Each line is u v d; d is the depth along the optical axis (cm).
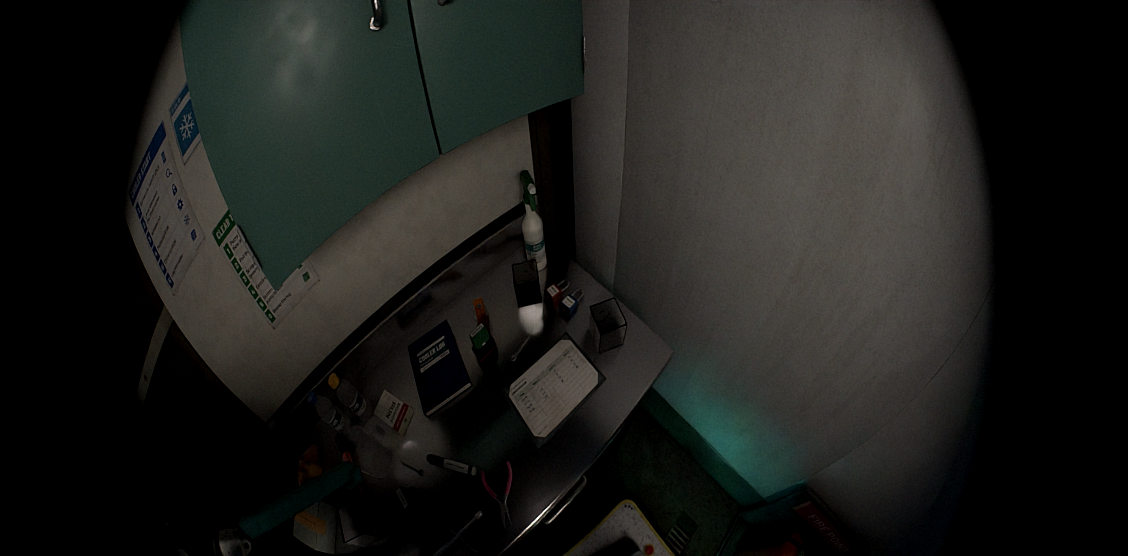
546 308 79.3
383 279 65.0
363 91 24.2
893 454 25.0
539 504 49.3
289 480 56.9
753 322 67.0
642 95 64.7
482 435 58.6
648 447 134.8
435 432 58.9
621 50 61.5
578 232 123.2
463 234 79.6
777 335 60.7
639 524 90.7
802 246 45.6
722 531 100.2
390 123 29.4
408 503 41.8
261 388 40.1
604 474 129.0
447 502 49.1
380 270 63.2
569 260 90.2
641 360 67.4
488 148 71.8
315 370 59.1
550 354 70.0
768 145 43.6
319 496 24.9
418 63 28.0
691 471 123.2
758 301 63.0
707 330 84.8
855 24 12.8
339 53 19.0
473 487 51.5
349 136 25.6
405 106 29.8
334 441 54.8
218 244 21.6
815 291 45.9
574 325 75.2
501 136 72.9
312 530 32.7
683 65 50.8
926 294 15.0
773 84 35.8
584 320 76.0
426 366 67.3
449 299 82.3
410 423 60.0
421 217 66.5
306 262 44.8
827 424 50.3
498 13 31.4
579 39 43.7
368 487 48.9
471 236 87.3
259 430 41.9
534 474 53.2
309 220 25.5
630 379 64.7
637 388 63.1
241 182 14.3
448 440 57.8
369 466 52.2
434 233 71.8
